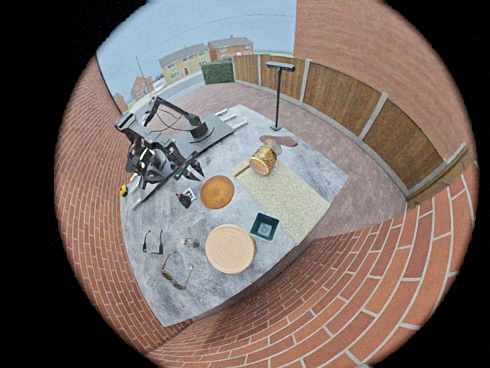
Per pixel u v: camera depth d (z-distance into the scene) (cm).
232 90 335.8
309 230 45.7
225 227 37.4
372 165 177.1
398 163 136.2
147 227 43.4
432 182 68.9
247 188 55.3
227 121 83.1
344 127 206.0
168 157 36.8
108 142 78.7
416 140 84.0
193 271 36.3
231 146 69.3
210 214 49.5
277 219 40.5
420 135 72.8
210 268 37.9
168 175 56.8
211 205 51.0
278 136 72.4
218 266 30.8
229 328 37.5
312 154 66.0
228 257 32.6
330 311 20.9
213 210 50.4
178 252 39.7
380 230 36.1
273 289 74.8
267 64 43.4
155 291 26.1
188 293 30.4
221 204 51.3
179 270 35.5
